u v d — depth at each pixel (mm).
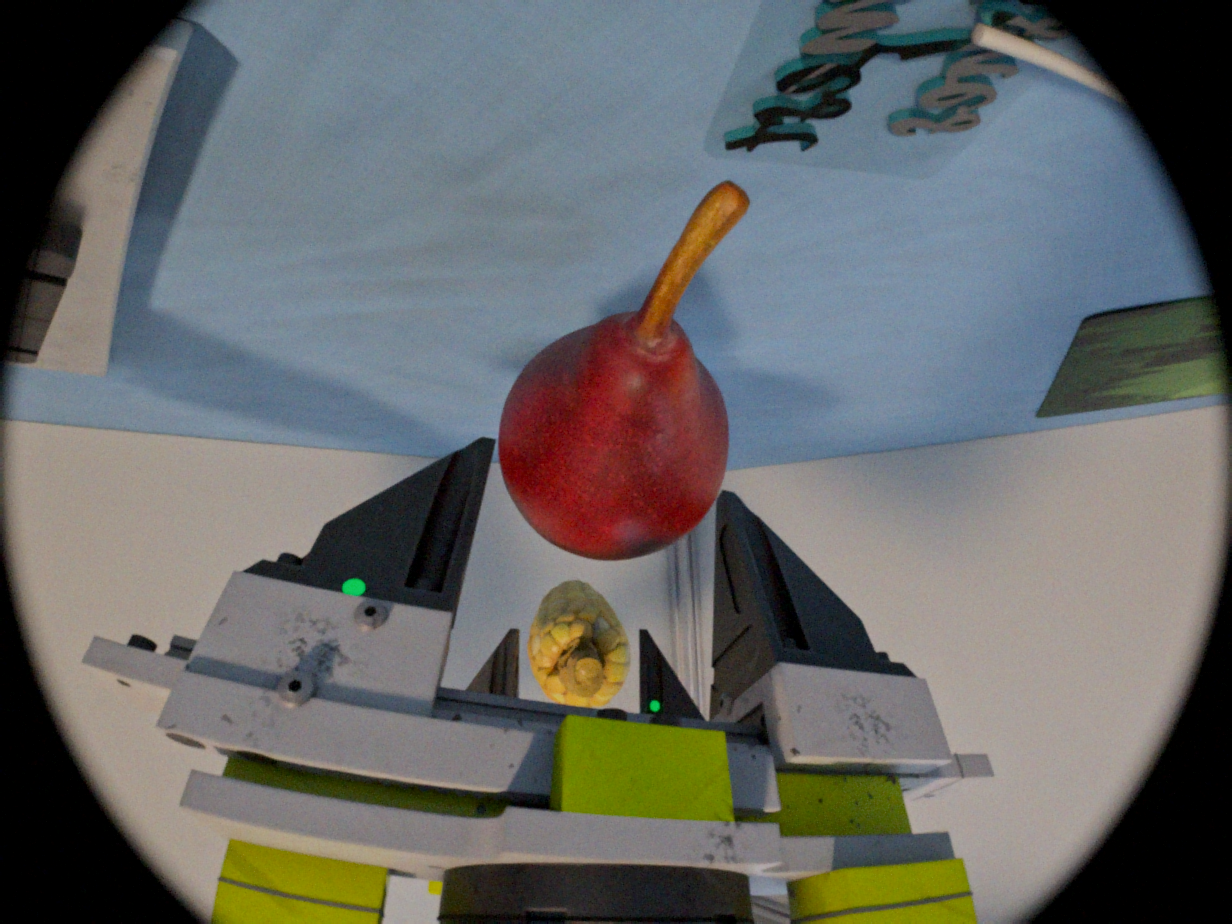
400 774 80
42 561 351
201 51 90
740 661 136
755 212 166
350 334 249
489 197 153
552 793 84
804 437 608
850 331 274
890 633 730
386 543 113
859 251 192
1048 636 600
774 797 95
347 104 113
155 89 85
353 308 221
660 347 110
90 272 147
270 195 142
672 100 119
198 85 99
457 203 155
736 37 101
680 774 84
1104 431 577
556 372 126
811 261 199
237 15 84
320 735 80
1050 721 586
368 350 272
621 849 74
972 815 629
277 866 83
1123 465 561
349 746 81
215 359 268
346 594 99
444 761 84
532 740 90
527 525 729
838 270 207
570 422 121
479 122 123
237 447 481
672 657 926
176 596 427
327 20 90
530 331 258
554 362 129
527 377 138
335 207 151
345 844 73
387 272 193
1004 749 617
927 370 350
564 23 97
